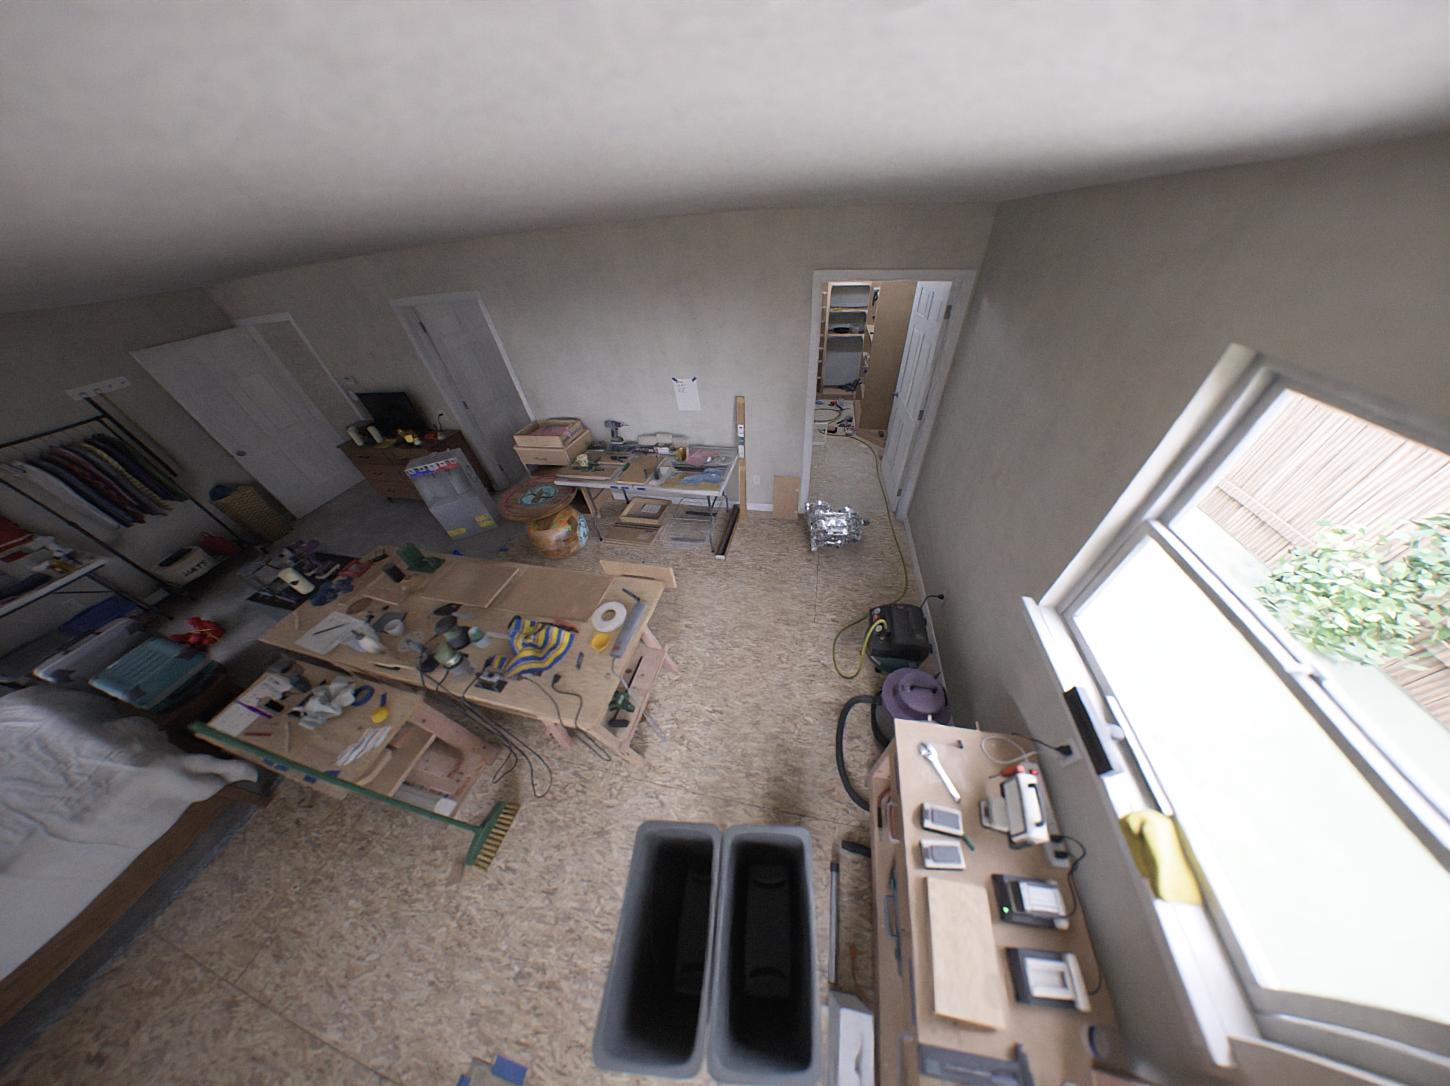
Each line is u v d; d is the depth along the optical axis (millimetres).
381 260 2721
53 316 2386
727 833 1061
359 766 1285
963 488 2181
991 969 826
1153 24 248
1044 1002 771
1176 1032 640
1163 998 682
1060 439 1306
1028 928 904
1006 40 289
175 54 207
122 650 1923
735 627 2660
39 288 1231
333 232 1185
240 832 1702
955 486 2312
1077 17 248
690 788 1879
